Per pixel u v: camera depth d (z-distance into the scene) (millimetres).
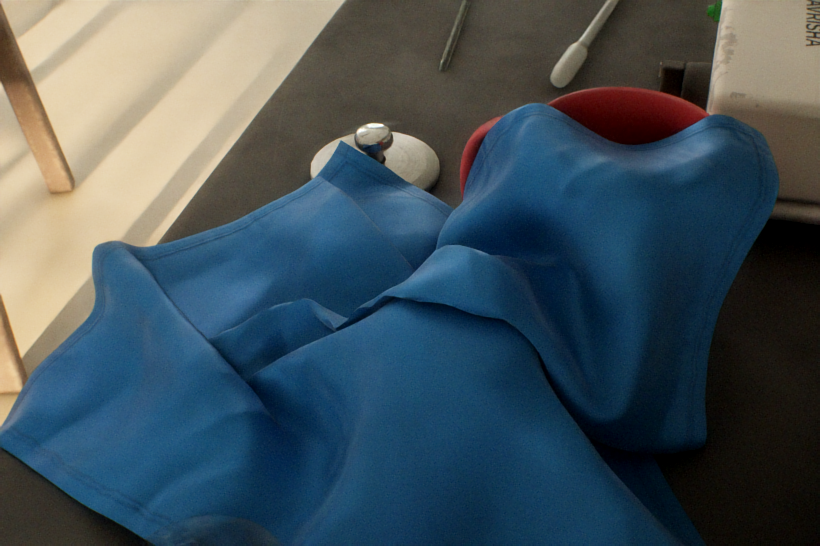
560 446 413
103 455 486
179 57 2491
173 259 585
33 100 1968
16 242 2018
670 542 408
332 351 460
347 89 708
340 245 554
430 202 598
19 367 1719
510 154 499
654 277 455
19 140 2260
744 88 558
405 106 692
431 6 787
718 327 543
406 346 430
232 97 2366
